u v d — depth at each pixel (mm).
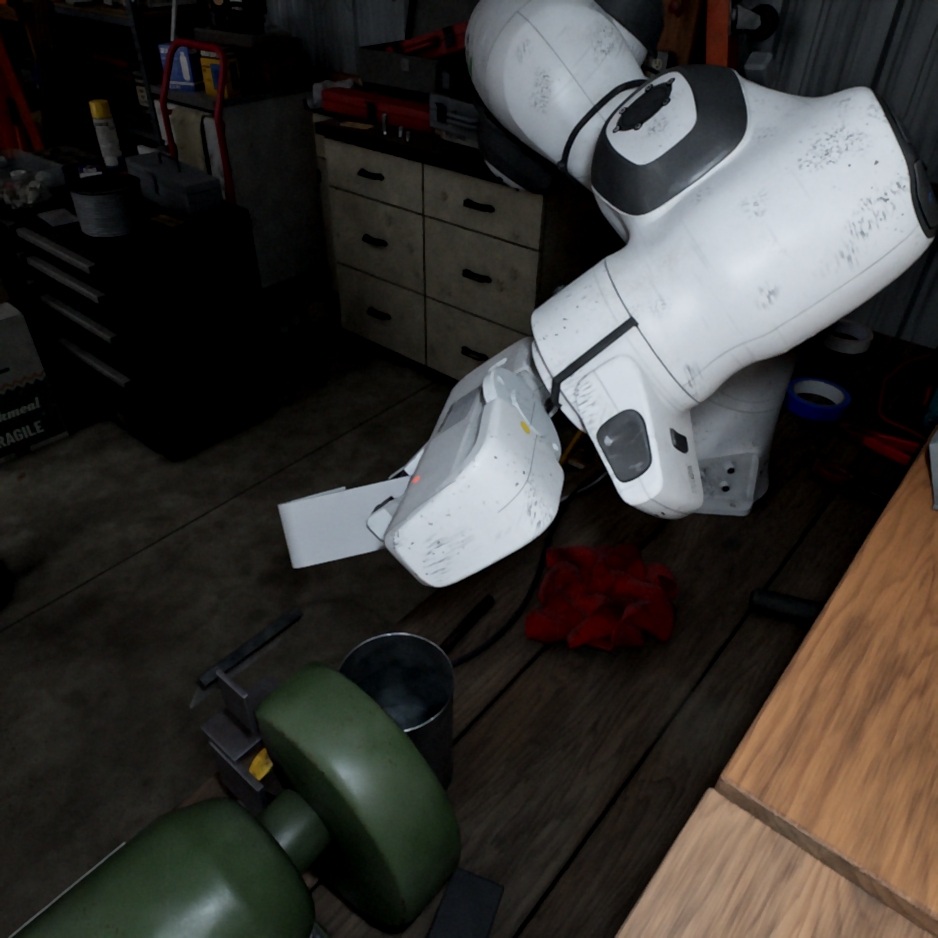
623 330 335
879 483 1032
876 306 2345
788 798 280
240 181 3198
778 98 347
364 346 3234
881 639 341
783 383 925
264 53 3071
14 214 2321
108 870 416
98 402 2620
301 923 431
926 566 379
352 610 2037
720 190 325
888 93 2066
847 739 300
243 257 2422
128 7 3278
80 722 1751
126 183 2133
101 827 1555
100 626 1981
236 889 406
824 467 1056
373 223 2724
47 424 2594
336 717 450
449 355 2787
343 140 2591
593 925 596
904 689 319
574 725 740
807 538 963
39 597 2059
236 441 2660
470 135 2334
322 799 454
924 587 367
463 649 814
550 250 2337
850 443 1134
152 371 2337
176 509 2361
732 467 966
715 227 320
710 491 1007
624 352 341
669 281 332
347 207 2776
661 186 349
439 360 2838
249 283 2482
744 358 345
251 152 3181
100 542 2237
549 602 842
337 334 3320
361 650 650
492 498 332
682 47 2195
